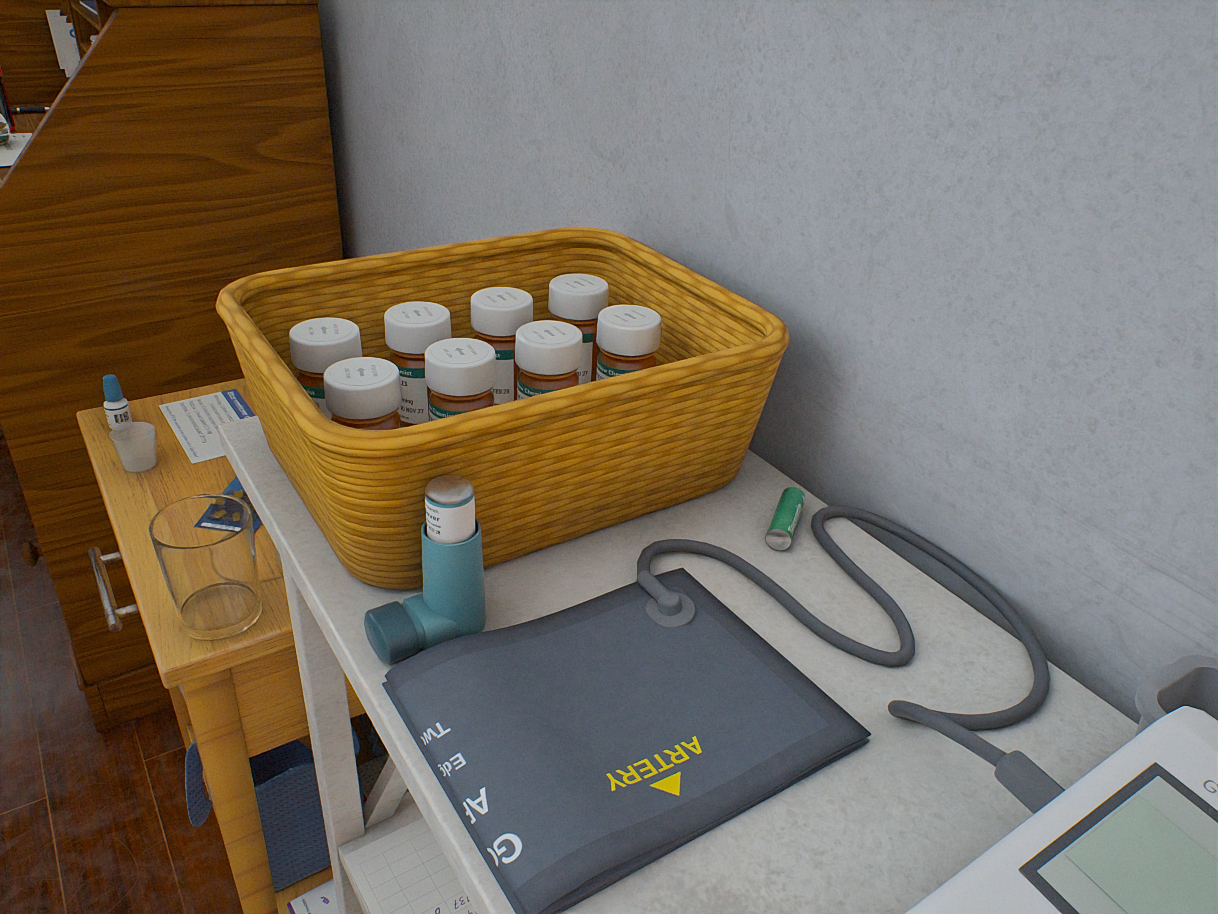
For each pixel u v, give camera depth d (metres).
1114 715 0.442
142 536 0.886
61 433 1.214
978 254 0.476
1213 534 0.411
